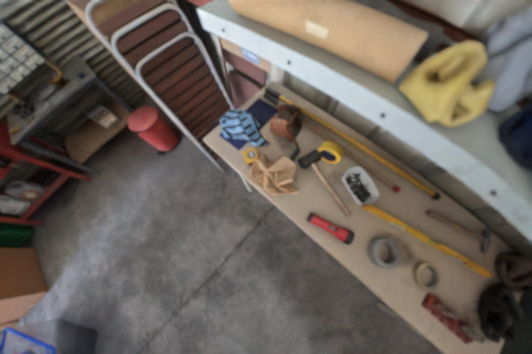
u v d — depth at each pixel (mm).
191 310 1216
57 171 1426
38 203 1382
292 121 759
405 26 275
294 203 703
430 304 518
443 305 485
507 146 281
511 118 269
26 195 1304
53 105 1068
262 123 854
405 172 692
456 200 707
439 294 543
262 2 391
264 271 1292
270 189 704
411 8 383
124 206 1550
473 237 601
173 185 1599
